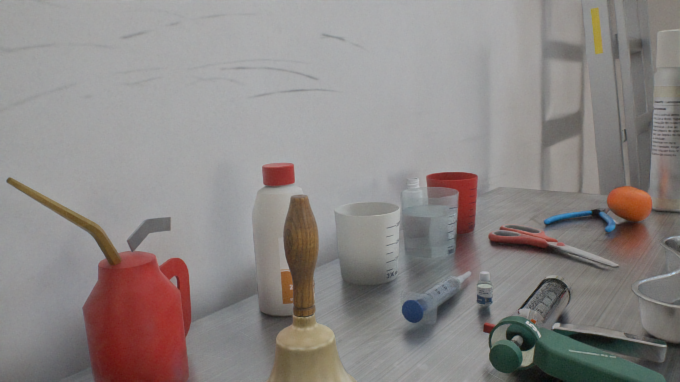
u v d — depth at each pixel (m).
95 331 0.427
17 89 0.467
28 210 0.482
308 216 0.405
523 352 0.462
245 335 0.557
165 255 0.600
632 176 1.410
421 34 0.985
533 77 1.453
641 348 0.463
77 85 0.508
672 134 0.923
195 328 0.578
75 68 0.505
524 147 1.439
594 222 0.909
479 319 0.568
